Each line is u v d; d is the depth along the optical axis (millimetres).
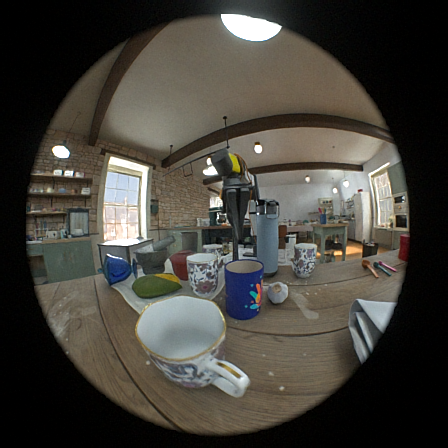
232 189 264
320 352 55
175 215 3632
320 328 95
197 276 259
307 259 275
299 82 611
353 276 164
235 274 186
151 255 376
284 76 622
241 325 168
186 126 1891
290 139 2130
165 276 276
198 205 4797
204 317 119
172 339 106
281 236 4134
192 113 1561
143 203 2671
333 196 4326
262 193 6541
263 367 74
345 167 2146
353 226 2454
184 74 732
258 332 144
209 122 1856
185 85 931
